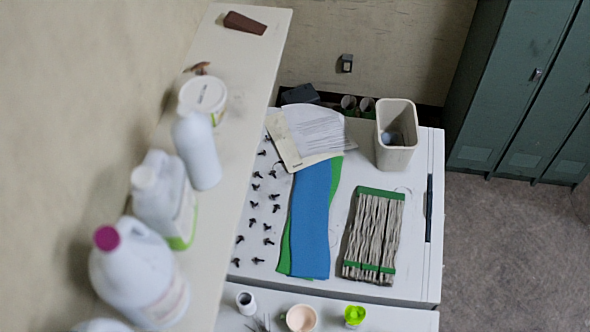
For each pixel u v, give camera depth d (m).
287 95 2.923
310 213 1.640
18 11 0.597
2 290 0.620
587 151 2.425
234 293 1.499
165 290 0.804
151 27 1.081
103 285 0.749
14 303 0.652
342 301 1.483
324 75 3.002
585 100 2.118
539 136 2.406
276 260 1.562
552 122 2.297
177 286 0.854
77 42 0.779
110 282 0.742
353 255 1.521
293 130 1.845
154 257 0.778
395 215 1.615
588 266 2.506
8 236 0.638
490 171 2.741
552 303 2.399
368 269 1.491
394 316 1.451
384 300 1.512
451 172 2.893
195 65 1.282
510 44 1.955
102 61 0.881
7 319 0.628
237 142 1.175
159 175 0.861
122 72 0.973
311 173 1.725
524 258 2.564
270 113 1.896
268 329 1.434
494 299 2.438
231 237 1.038
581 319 2.324
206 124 0.960
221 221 1.059
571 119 2.248
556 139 2.398
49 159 0.743
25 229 0.685
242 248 1.586
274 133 1.832
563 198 2.772
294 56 2.909
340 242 1.596
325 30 2.698
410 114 1.729
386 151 1.626
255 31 1.379
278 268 1.540
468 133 2.496
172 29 1.212
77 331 0.681
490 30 2.048
